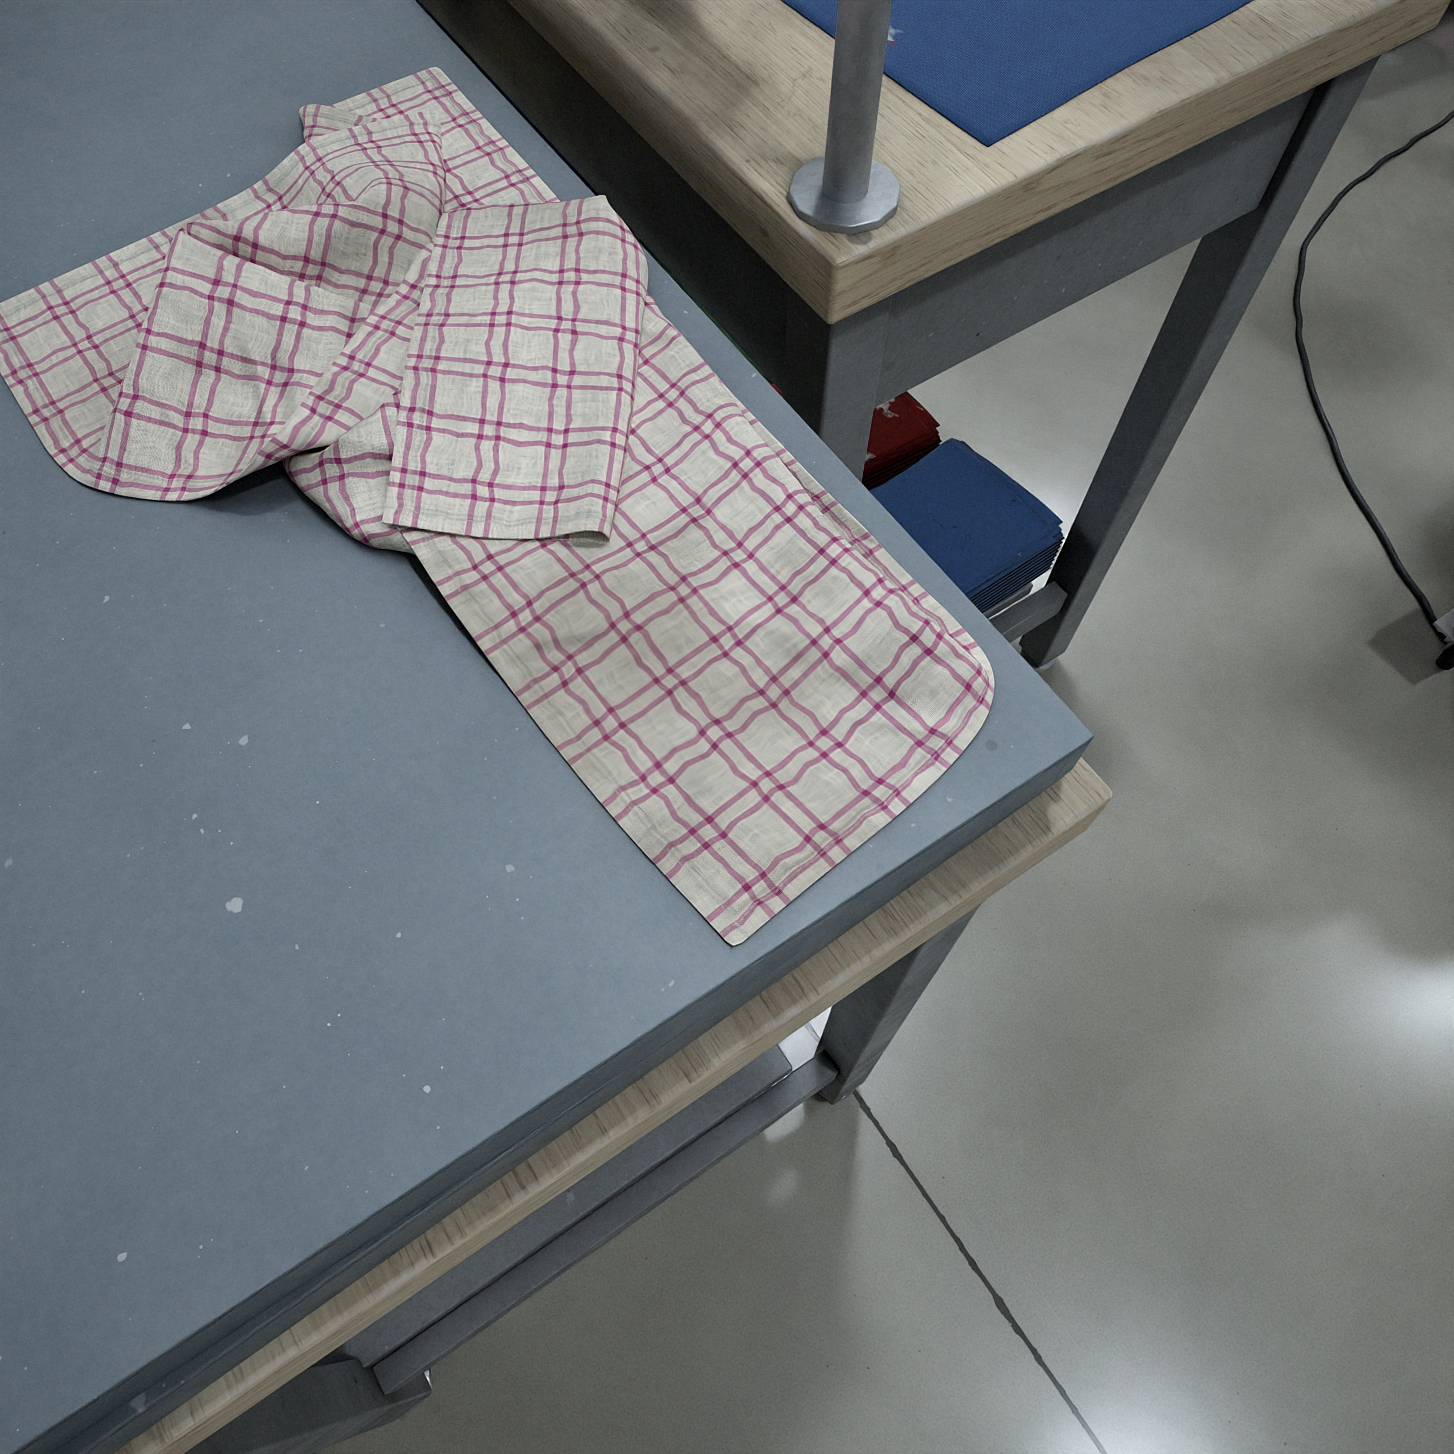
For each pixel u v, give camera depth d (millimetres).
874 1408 1057
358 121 593
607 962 384
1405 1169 1157
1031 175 591
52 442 493
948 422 1642
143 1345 330
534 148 591
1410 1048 1215
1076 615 1329
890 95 619
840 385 670
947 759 419
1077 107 614
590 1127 419
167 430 482
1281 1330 1087
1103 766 1376
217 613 452
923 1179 1152
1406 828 1337
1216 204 785
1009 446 1620
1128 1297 1101
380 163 550
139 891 396
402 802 412
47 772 418
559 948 386
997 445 1621
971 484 1221
